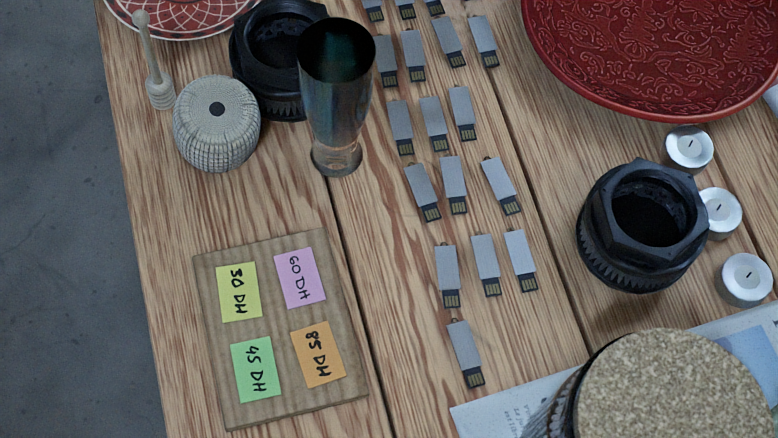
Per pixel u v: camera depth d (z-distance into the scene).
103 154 1.702
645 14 0.815
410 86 0.793
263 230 0.734
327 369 0.681
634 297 0.723
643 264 0.691
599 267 0.720
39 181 1.676
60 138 1.712
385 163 0.762
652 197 0.746
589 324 0.712
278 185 0.750
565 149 0.773
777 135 0.785
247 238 0.731
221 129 0.705
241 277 0.707
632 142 0.778
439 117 0.775
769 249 0.742
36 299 1.587
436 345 0.702
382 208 0.746
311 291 0.705
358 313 0.709
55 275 1.605
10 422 1.502
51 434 1.497
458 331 0.700
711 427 0.531
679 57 0.799
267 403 0.671
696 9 0.819
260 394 0.672
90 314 1.579
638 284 0.718
